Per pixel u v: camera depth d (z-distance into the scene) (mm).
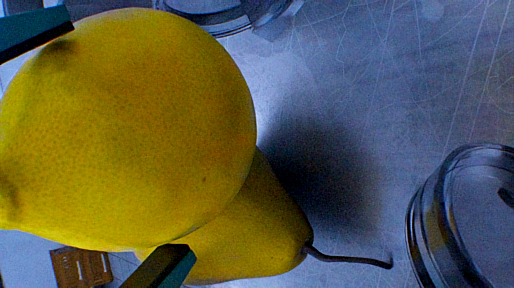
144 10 110
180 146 102
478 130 130
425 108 142
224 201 121
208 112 106
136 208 101
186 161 103
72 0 618
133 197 99
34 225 96
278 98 197
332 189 183
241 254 174
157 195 102
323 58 171
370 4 149
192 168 105
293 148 196
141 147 97
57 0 626
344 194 179
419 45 139
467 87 130
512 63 119
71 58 95
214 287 284
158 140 98
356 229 178
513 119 122
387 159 159
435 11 132
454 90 133
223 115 109
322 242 195
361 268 180
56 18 93
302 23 176
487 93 126
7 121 94
